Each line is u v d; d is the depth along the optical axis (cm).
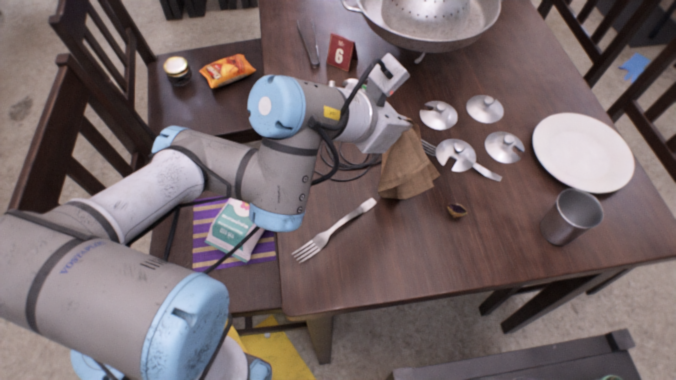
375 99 49.6
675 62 208.3
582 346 69.1
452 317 139.0
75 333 24.4
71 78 78.1
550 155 81.5
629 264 70.1
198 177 42.3
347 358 131.6
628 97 112.9
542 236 72.5
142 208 35.7
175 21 223.8
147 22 223.2
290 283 67.4
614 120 120.6
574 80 94.3
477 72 95.1
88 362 43.2
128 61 118.8
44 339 133.1
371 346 133.7
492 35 102.6
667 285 145.7
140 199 35.8
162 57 141.1
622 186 76.1
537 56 98.6
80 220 30.2
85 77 82.0
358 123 47.2
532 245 71.6
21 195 61.7
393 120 50.9
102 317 24.0
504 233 72.8
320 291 66.7
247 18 225.6
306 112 39.9
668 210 75.7
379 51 98.6
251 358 47.3
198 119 125.9
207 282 26.5
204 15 223.8
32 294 24.8
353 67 95.4
